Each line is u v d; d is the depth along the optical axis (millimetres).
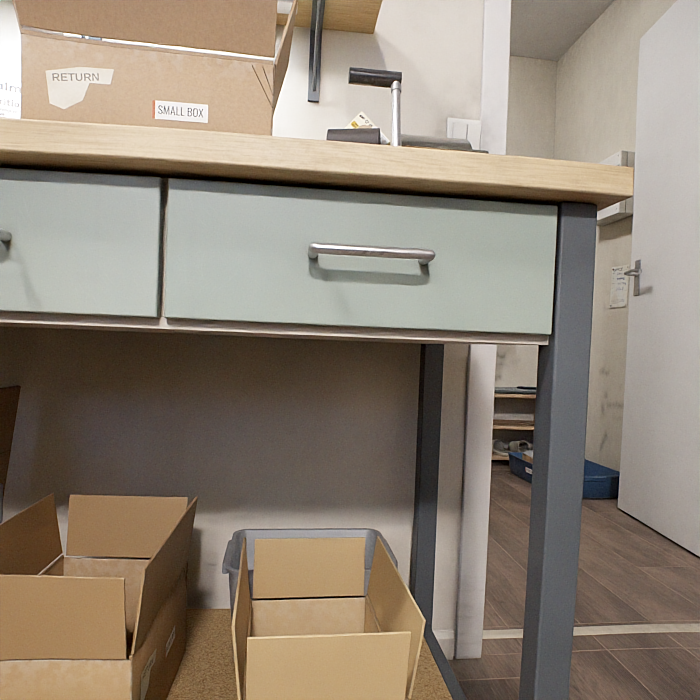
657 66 2177
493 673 1131
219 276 517
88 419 1093
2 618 604
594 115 3005
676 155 2028
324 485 1149
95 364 1091
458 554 1186
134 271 508
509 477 2907
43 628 609
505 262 547
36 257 498
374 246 497
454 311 543
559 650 566
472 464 1168
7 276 496
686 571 1703
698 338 1867
